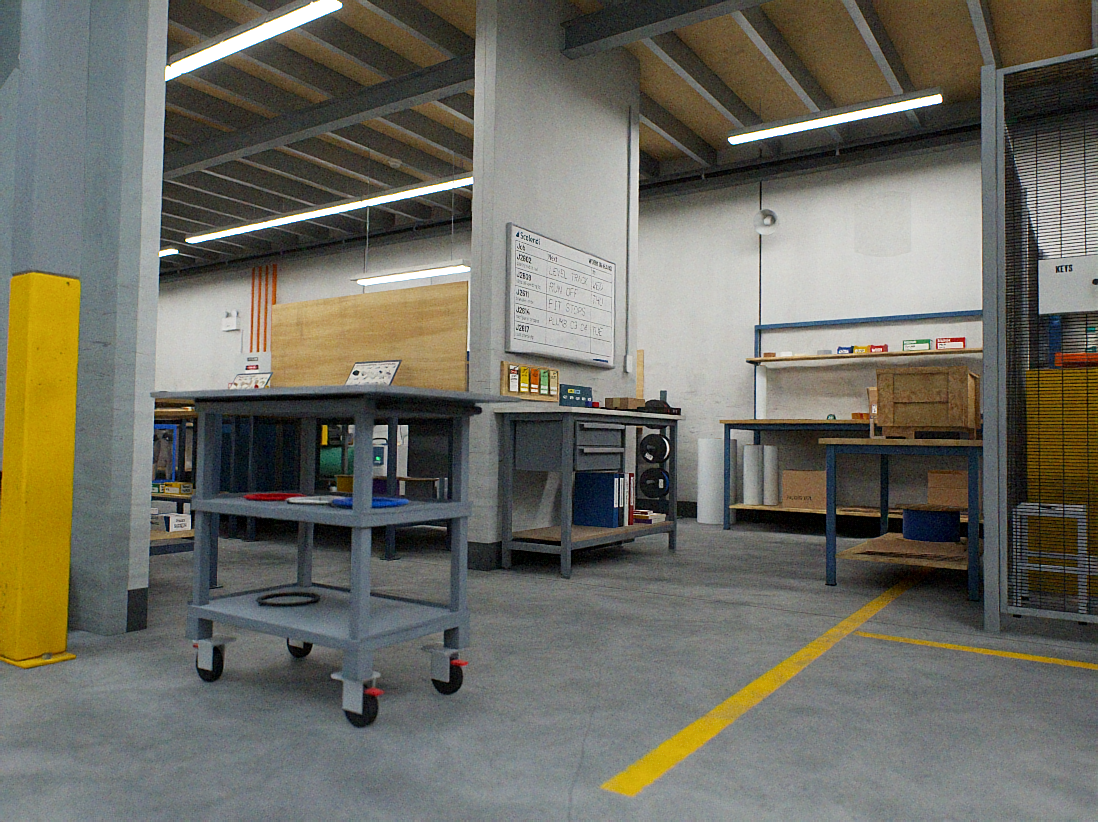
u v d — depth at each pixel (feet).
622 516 15.883
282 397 7.265
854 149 22.023
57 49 8.404
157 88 9.841
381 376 17.914
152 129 9.784
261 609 7.462
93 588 9.451
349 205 26.530
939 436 12.751
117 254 9.459
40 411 8.236
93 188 9.833
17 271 8.357
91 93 9.956
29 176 8.294
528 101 15.475
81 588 9.603
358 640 6.334
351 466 31.653
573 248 16.603
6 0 11.407
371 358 19.036
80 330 9.867
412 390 6.342
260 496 7.660
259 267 37.244
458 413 7.036
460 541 7.405
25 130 8.388
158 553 11.627
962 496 19.044
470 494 14.557
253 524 17.893
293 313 20.684
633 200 18.990
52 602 8.313
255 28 15.189
